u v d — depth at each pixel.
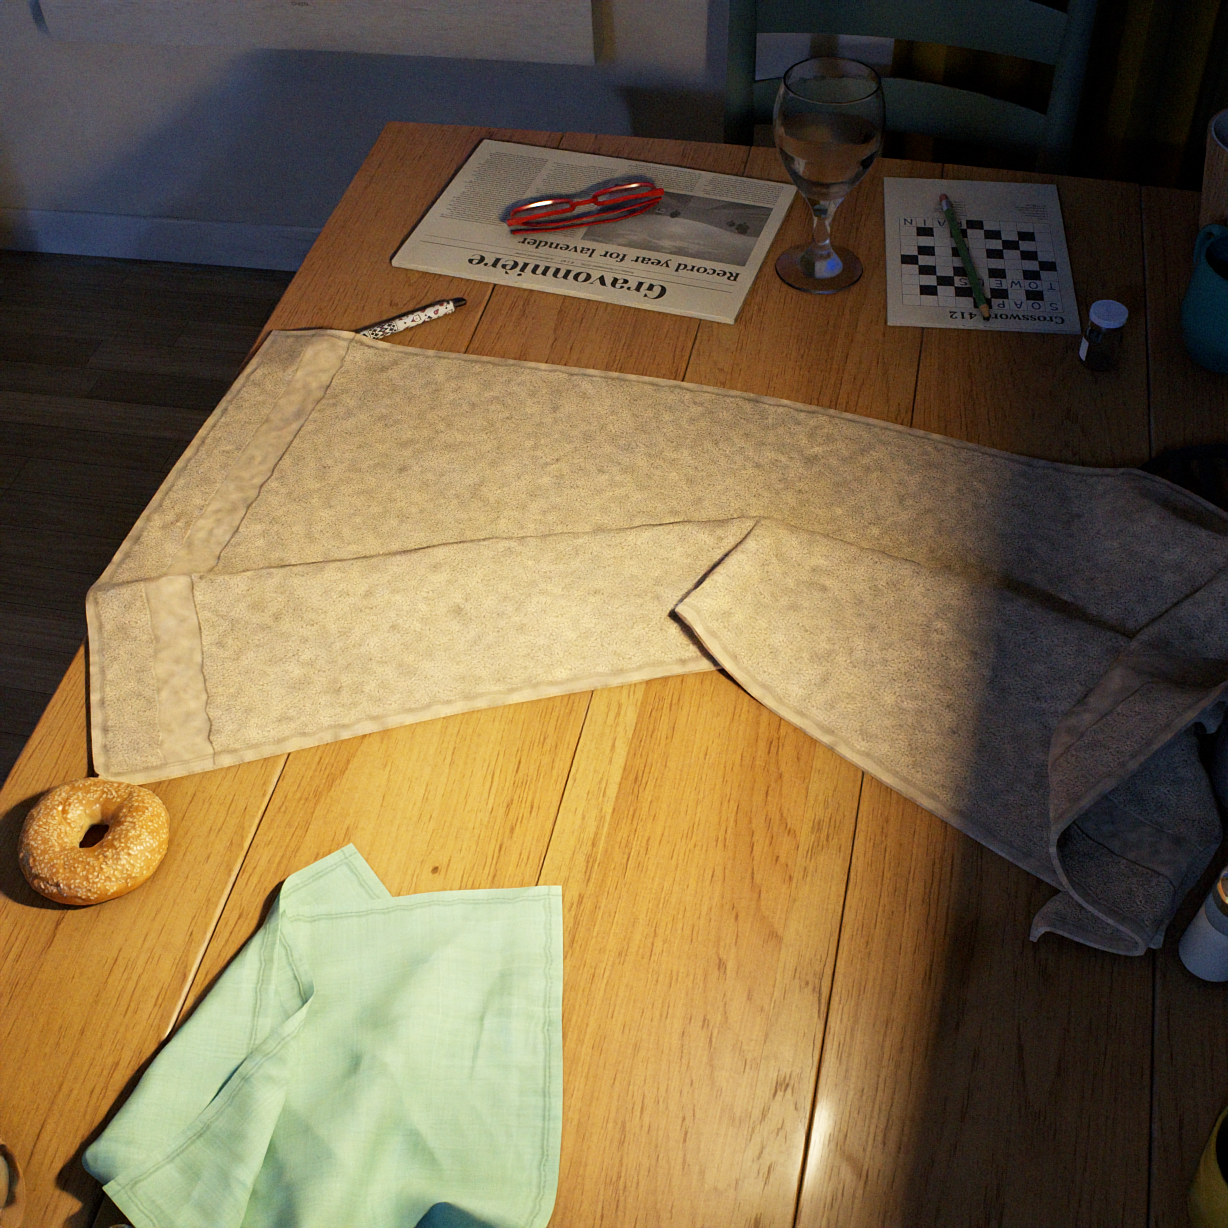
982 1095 0.779
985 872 0.867
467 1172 0.761
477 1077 0.796
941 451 1.091
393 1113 0.774
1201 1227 0.715
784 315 1.206
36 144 2.421
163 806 0.902
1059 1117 0.768
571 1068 0.799
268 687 0.973
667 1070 0.796
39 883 0.864
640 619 0.982
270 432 1.134
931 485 1.068
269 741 0.945
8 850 0.903
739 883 0.870
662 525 1.032
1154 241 1.256
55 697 0.980
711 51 2.059
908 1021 0.808
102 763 0.938
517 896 0.868
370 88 2.217
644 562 1.017
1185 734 0.896
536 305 1.227
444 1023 0.811
